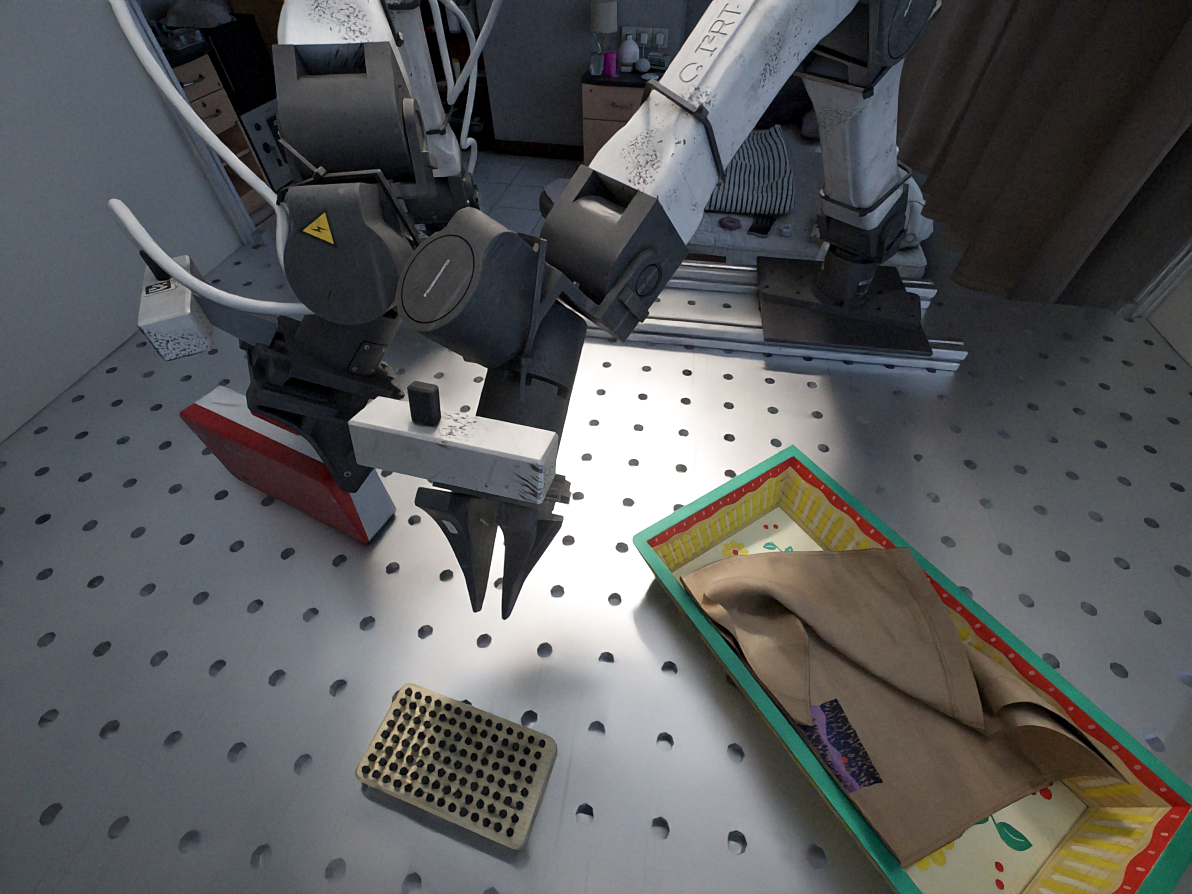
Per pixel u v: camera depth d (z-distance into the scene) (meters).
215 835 0.333
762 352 0.655
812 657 0.404
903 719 0.375
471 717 0.367
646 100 0.306
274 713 0.380
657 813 0.341
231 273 0.775
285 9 0.296
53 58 0.558
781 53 0.300
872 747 0.363
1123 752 0.322
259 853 0.334
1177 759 0.363
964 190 1.348
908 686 0.378
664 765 0.359
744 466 0.536
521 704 0.385
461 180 0.582
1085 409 0.593
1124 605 0.438
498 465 0.219
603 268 0.296
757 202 1.950
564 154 3.345
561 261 0.320
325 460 0.382
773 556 0.461
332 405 0.350
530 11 2.830
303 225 0.261
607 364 0.649
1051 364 0.646
